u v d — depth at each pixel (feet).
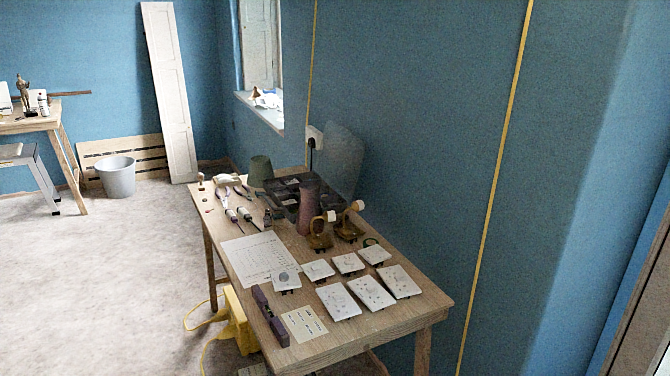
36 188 11.880
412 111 4.962
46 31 10.594
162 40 11.558
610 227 3.772
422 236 5.238
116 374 6.753
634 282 4.220
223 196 6.495
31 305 8.064
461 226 4.575
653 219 3.959
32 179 11.748
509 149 3.822
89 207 11.370
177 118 12.231
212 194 6.544
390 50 5.123
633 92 3.105
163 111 11.994
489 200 4.029
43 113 9.751
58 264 9.183
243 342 6.950
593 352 4.765
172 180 12.579
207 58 12.559
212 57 12.611
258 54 11.316
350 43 5.909
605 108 3.039
